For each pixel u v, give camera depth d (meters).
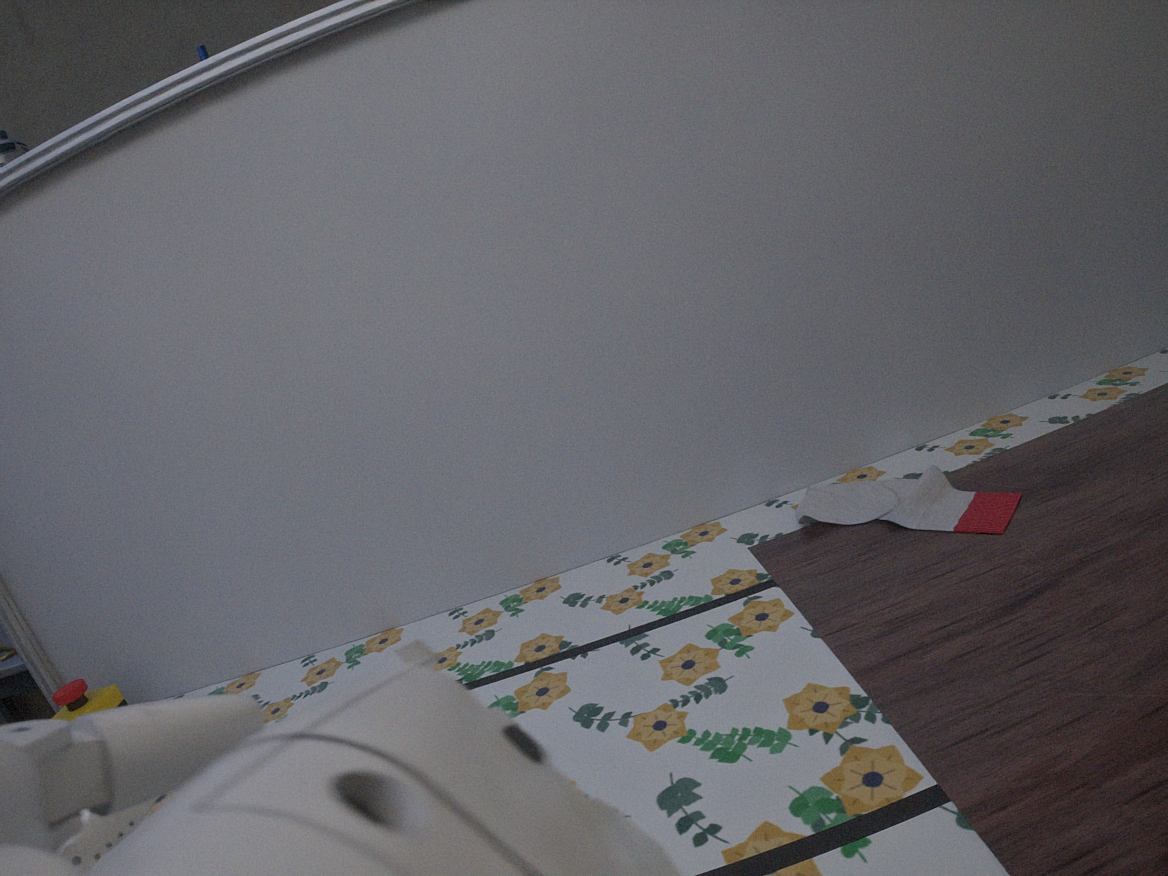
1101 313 0.679
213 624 0.701
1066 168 0.634
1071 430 0.598
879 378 0.681
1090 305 0.676
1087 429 0.586
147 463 0.650
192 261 0.602
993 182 0.634
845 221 0.636
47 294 0.597
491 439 0.669
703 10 0.576
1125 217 0.652
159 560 0.678
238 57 0.544
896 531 0.548
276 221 0.600
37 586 0.676
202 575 0.686
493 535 0.696
